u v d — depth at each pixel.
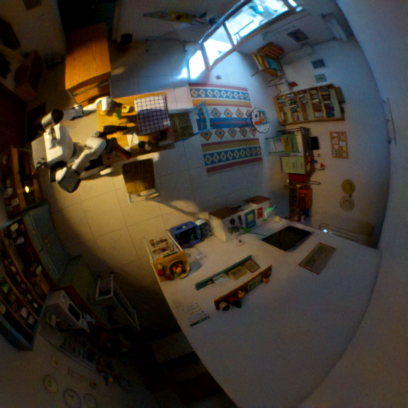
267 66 2.248
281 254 1.934
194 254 2.355
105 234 2.089
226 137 2.779
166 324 2.959
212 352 0.870
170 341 2.743
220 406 1.182
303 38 1.417
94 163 1.695
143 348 2.471
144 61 1.695
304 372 0.473
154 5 0.671
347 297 0.921
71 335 0.992
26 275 0.694
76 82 0.745
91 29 0.483
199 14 1.076
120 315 1.742
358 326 0.574
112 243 2.166
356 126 1.884
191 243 2.589
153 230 2.477
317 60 1.767
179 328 3.158
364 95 1.345
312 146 2.979
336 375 0.250
